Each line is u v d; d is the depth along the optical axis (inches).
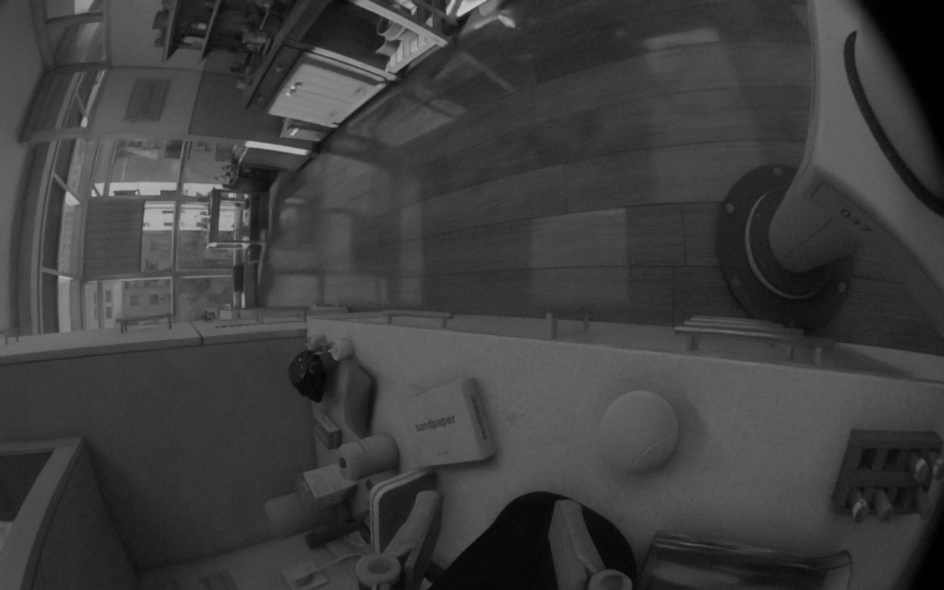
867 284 12.53
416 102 65.25
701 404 8.15
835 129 2.69
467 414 14.55
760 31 13.92
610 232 39.28
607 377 10.75
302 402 30.78
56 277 87.77
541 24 39.52
